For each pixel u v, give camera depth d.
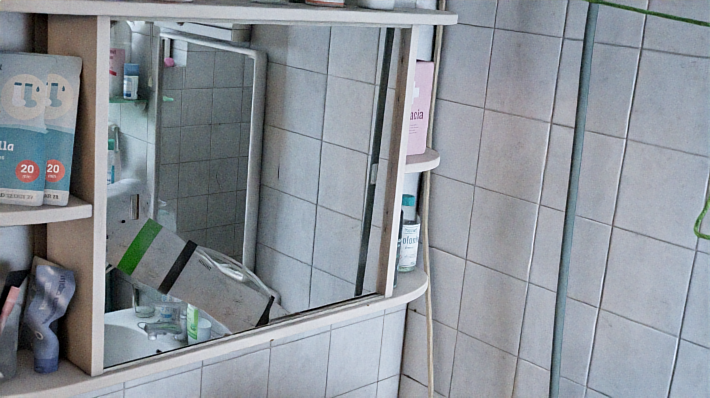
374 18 1.446
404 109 1.560
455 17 1.614
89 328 1.236
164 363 1.318
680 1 1.439
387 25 1.487
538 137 1.659
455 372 1.869
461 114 1.783
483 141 1.751
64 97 1.165
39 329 1.232
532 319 1.714
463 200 1.803
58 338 1.309
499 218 1.744
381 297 1.641
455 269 1.838
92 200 1.190
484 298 1.792
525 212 1.698
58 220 1.161
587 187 1.597
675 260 1.493
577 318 1.642
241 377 1.658
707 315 1.464
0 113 1.161
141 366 1.293
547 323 1.690
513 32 1.673
